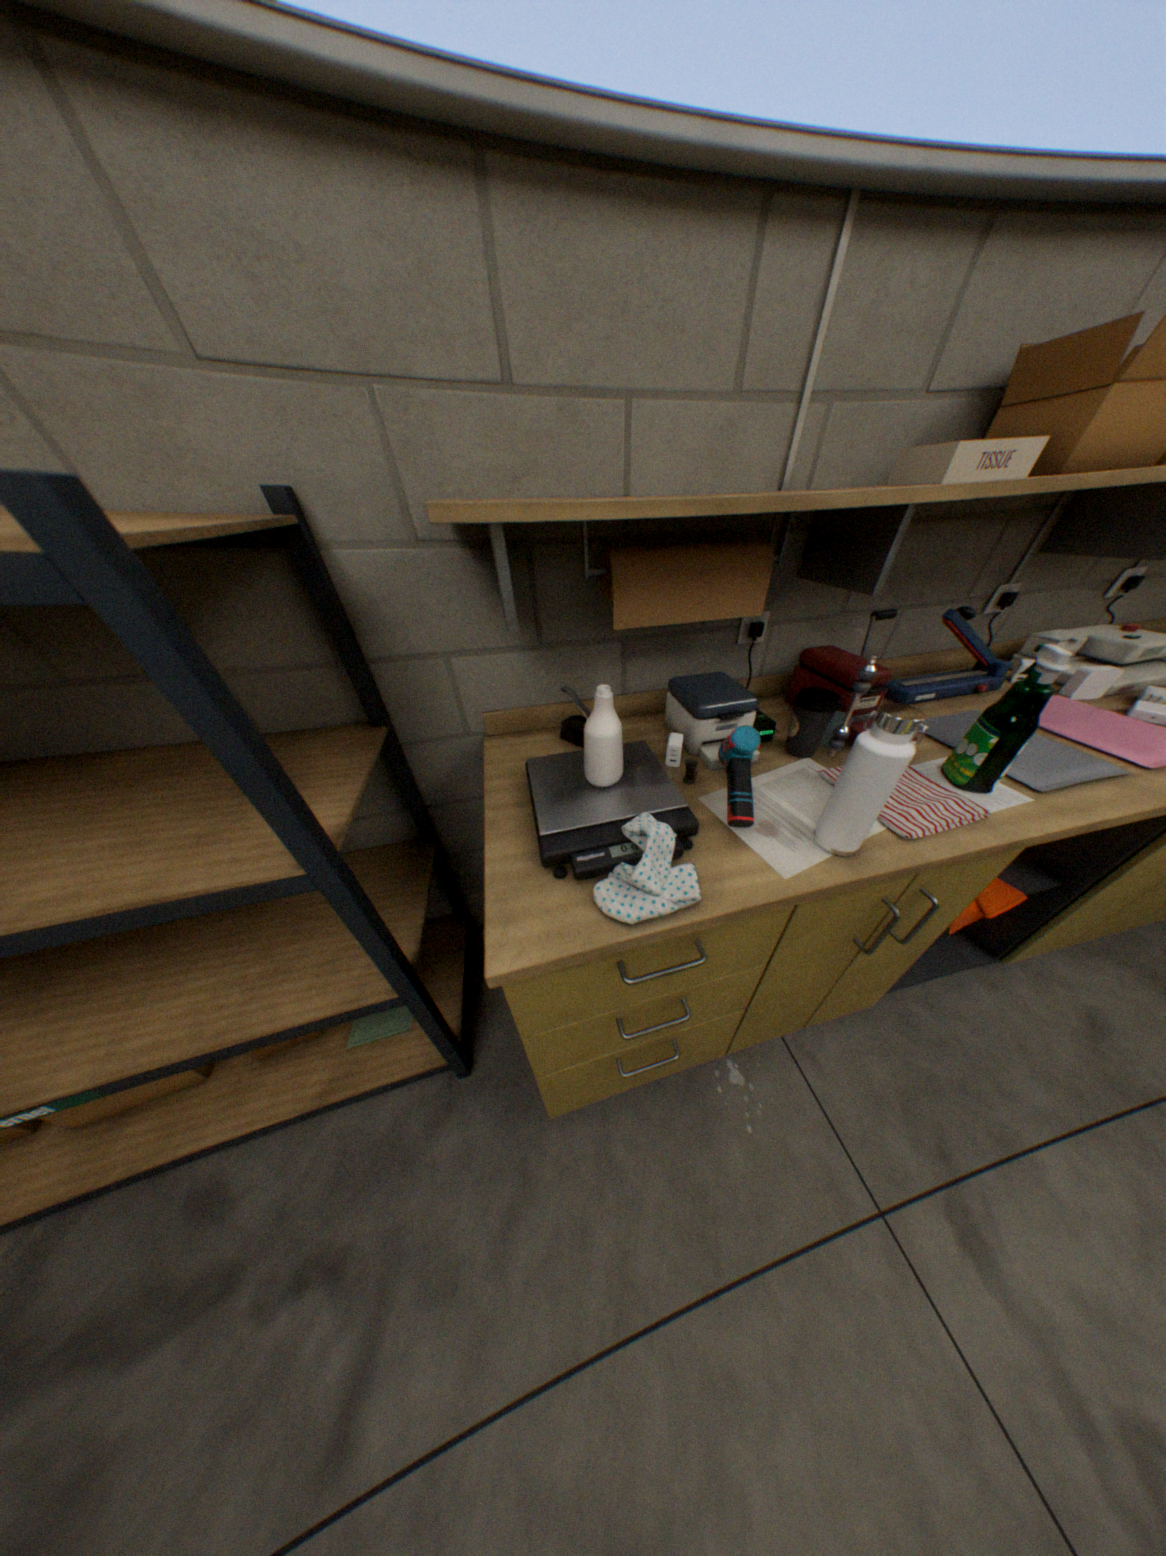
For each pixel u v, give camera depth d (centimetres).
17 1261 94.4
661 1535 69.5
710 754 89.8
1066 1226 94.7
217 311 57.4
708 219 64.4
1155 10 63.5
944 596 119.2
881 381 83.0
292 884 58.2
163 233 53.7
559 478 77.1
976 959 132.1
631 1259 89.3
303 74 49.2
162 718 83.7
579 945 55.0
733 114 56.6
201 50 47.8
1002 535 112.4
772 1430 75.6
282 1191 99.2
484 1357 81.0
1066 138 67.6
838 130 60.0
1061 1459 75.2
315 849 55.6
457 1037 111.6
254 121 51.3
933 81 60.3
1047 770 84.9
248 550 71.9
